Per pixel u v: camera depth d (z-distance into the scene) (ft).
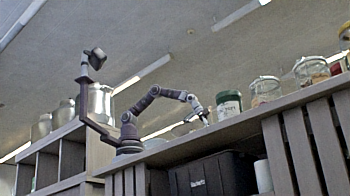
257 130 3.572
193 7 10.175
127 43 11.630
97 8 9.993
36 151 7.051
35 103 15.359
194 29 11.133
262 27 11.232
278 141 3.102
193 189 3.848
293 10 10.544
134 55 12.311
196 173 3.856
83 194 5.377
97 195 5.559
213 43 11.902
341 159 2.680
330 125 2.801
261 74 14.079
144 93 15.051
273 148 3.122
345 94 2.772
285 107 3.067
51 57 12.143
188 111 17.086
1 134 18.511
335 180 2.676
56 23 10.499
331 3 10.346
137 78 12.725
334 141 2.749
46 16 10.188
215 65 13.238
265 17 10.776
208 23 10.893
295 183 3.314
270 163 3.109
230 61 13.033
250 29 11.294
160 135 20.011
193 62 12.954
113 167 4.650
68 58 12.257
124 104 15.952
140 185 4.330
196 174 3.854
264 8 10.387
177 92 5.059
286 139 3.107
